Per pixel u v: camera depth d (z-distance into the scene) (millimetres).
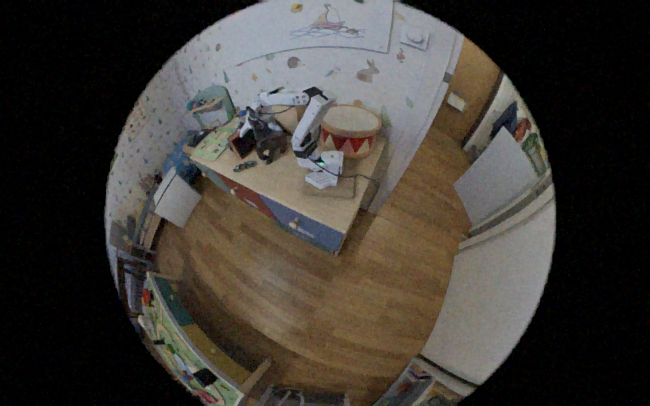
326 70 346
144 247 640
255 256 958
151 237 763
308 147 317
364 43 199
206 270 882
